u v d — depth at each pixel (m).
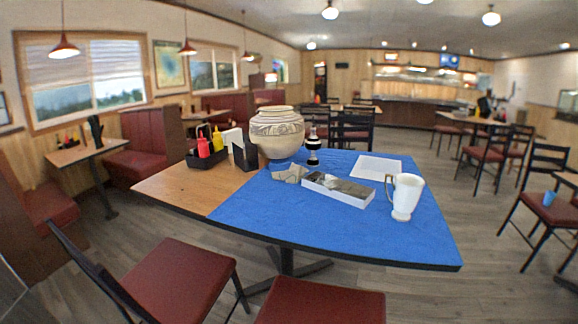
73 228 1.151
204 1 3.127
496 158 1.518
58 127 1.639
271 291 0.616
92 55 1.856
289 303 0.566
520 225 1.094
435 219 0.483
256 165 0.935
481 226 1.249
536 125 3.779
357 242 0.454
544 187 1.477
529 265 0.740
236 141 1.176
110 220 1.673
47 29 1.236
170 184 0.803
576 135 1.508
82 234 1.222
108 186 2.346
